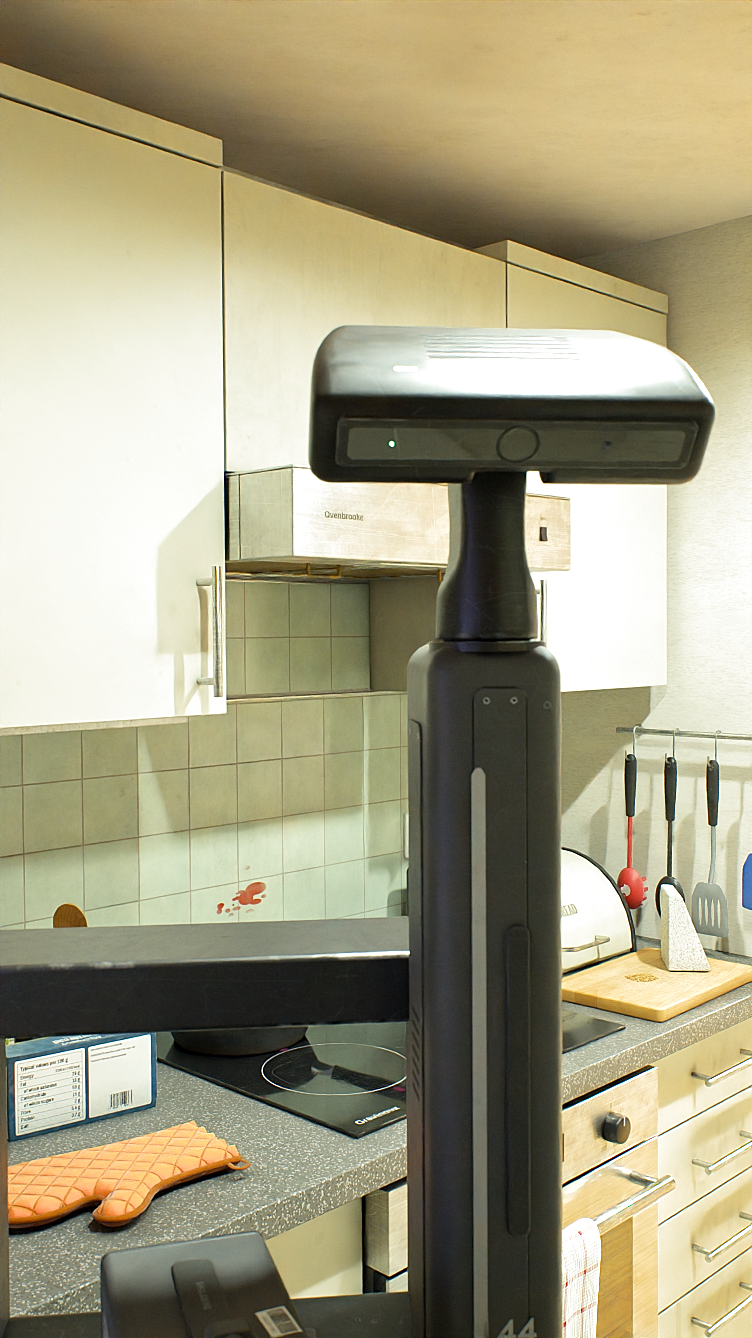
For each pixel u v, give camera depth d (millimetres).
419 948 755
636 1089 1880
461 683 715
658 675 2441
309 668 2224
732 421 2386
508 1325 728
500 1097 723
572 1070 1773
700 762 2452
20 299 1451
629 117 1898
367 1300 924
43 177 1470
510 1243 727
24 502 1459
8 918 1811
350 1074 1746
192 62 1705
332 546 1633
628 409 665
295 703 2201
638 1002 2020
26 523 1462
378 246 1870
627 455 677
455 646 724
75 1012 813
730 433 2389
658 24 1608
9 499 1446
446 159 2061
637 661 2387
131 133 1554
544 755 722
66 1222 1325
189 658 1633
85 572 1519
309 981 829
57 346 1487
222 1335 564
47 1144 1528
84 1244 1277
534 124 1922
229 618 2093
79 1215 1341
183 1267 678
